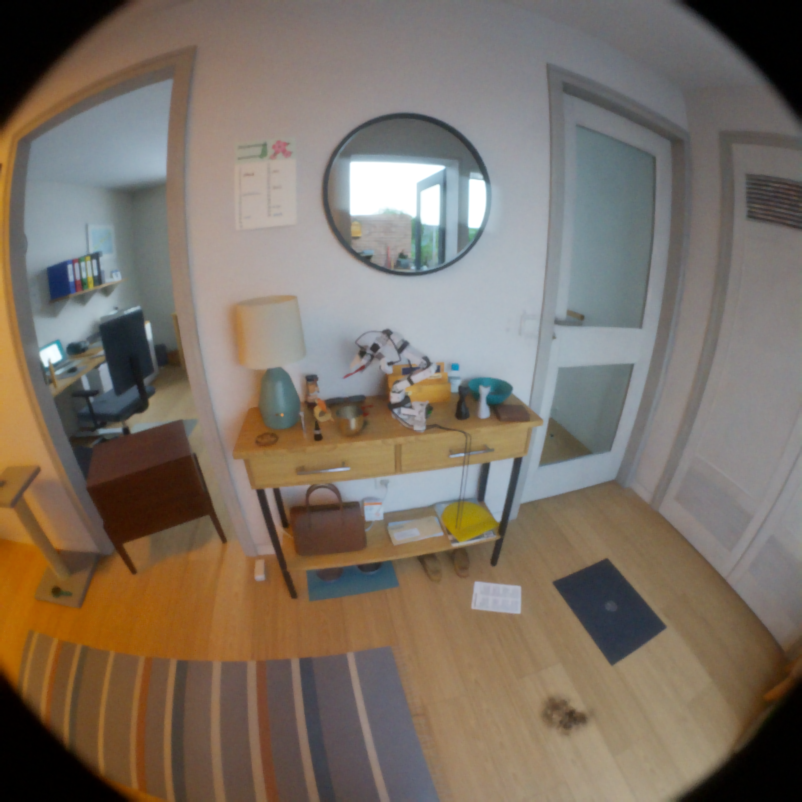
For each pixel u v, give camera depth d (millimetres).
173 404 3046
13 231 682
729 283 1140
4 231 639
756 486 1059
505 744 756
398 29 759
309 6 650
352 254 1074
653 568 1367
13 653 546
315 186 974
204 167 856
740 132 751
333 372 1253
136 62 571
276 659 1052
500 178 1075
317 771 663
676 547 1457
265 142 867
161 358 4064
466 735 805
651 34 608
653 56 774
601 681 912
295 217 999
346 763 704
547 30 801
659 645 982
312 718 850
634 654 981
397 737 804
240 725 773
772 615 788
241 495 1383
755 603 922
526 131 1008
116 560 1337
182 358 3845
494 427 1110
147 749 549
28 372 911
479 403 1147
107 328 1541
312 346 1196
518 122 988
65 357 2075
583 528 1692
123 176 2480
